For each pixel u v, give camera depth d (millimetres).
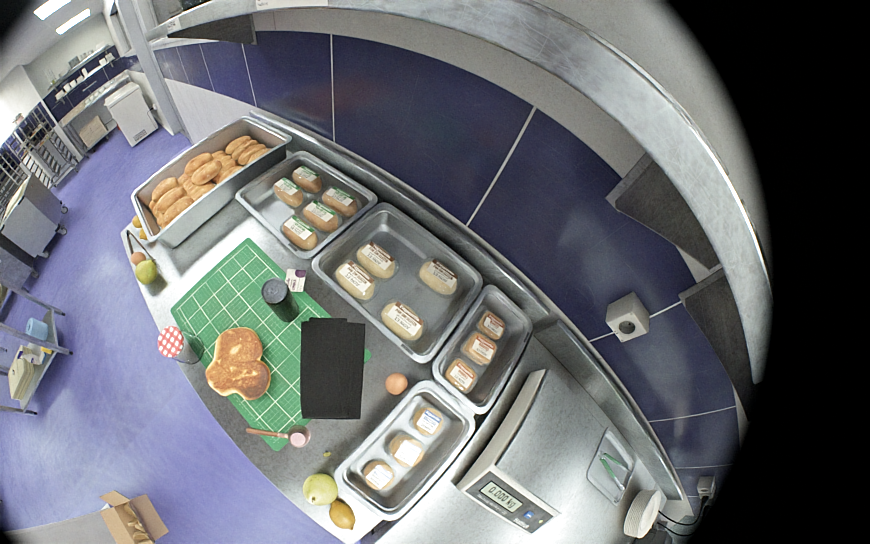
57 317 1362
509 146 329
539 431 360
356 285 532
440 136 420
